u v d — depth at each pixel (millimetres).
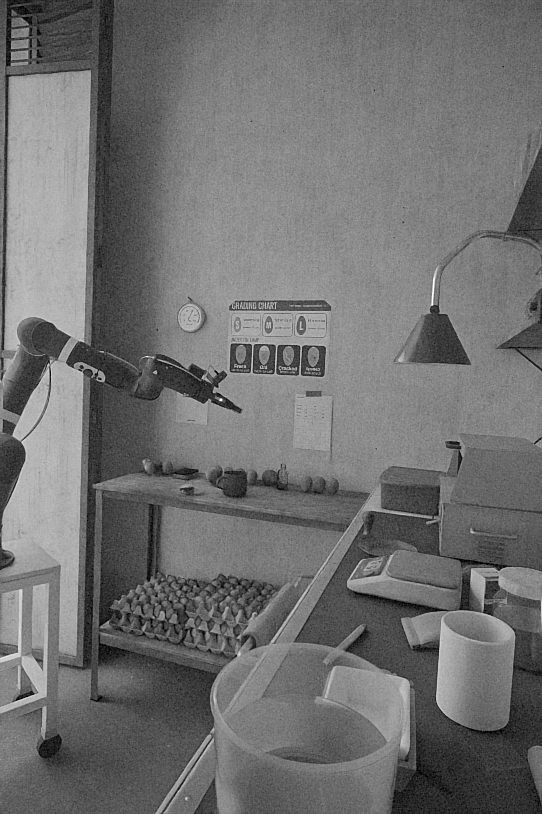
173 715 1792
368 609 841
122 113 2169
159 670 2054
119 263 2203
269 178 1963
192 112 2061
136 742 1655
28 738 1651
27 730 1687
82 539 1998
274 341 1981
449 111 1741
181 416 2128
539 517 1026
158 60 2103
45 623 1554
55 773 1516
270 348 1987
